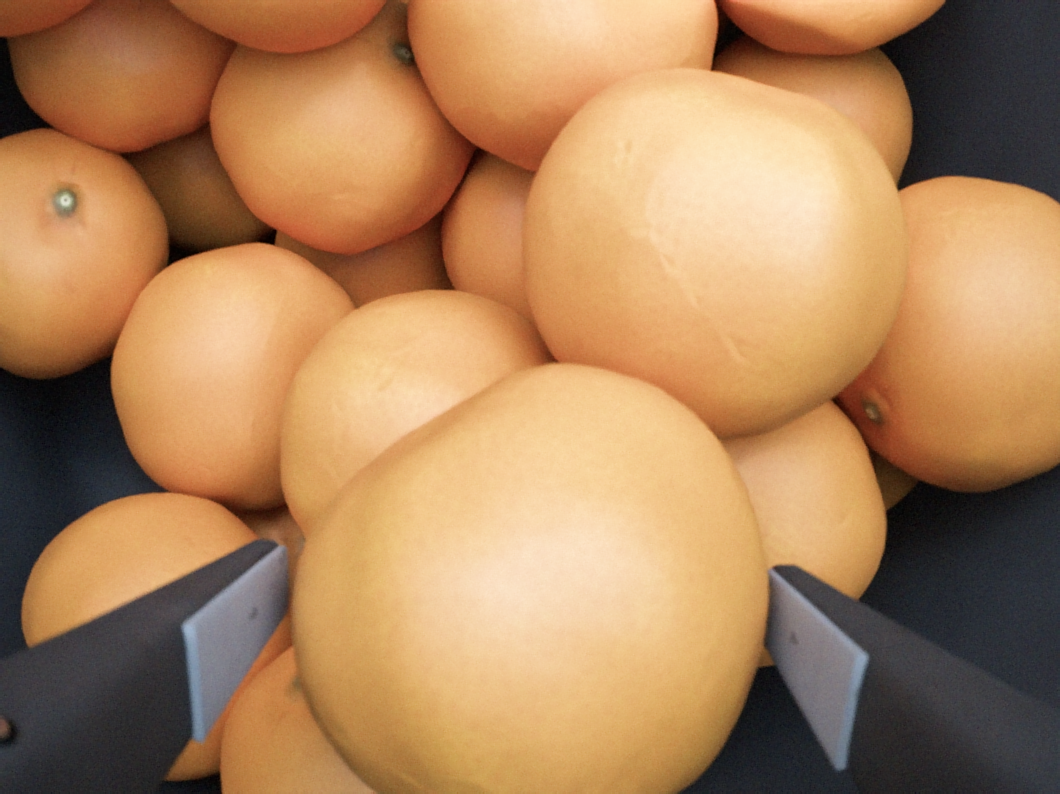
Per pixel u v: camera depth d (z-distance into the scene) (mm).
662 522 76
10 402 200
